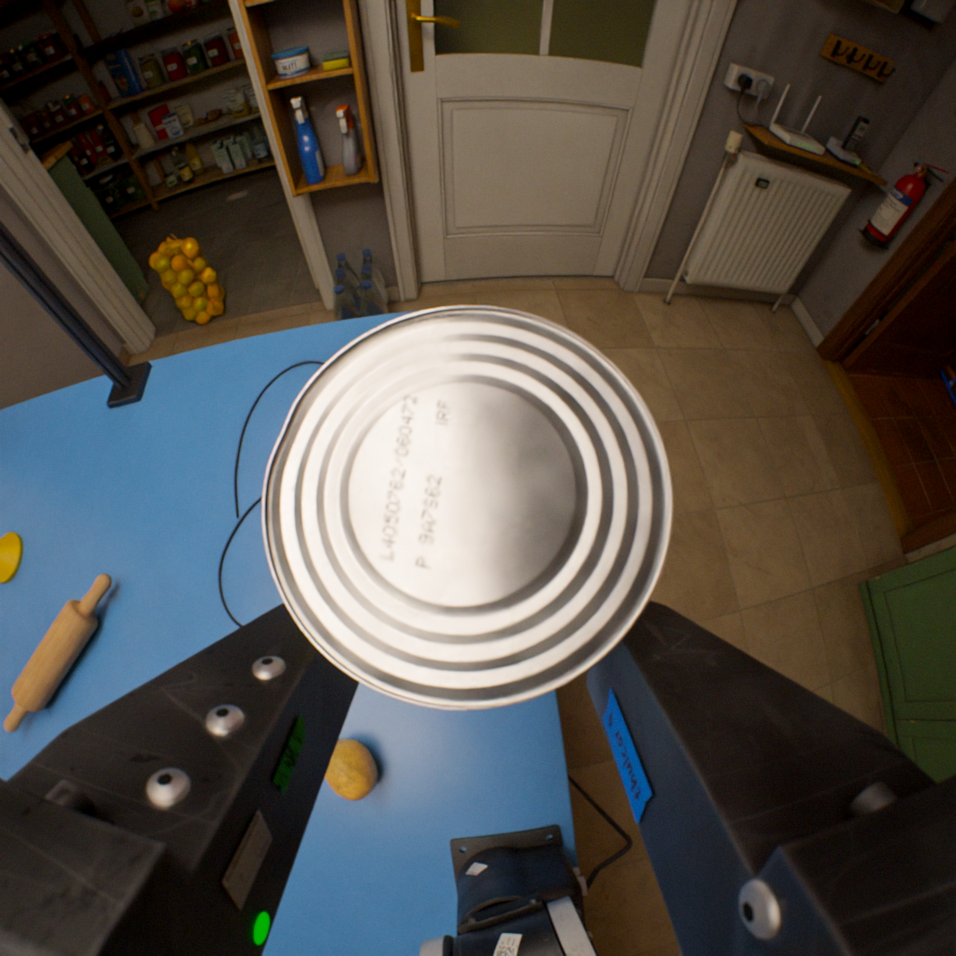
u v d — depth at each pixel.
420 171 1.182
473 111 1.004
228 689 0.059
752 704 0.054
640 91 0.926
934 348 1.360
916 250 0.935
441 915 0.241
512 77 0.899
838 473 1.332
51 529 0.369
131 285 1.578
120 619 0.334
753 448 1.365
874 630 1.051
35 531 0.367
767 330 1.628
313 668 0.071
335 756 0.263
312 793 0.061
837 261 1.338
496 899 0.187
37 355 0.982
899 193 0.859
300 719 0.061
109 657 0.317
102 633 0.326
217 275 1.738
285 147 0.865
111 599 0.342
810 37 0.629
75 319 0.331
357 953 0.221
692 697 0.058
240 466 0.406
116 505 0.385
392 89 0.845
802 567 1.184
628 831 0.882
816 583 1.159
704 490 1.296
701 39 0.701
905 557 1.182
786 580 1.168
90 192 1.165
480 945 0.147
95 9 1.052
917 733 0.775
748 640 1.095
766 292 1.647
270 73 0.688
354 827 0.274
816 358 1.577
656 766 0.055
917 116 0.739
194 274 1.381
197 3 1.120
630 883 0.812
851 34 0.591
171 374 0.459
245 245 1.833
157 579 0.354
